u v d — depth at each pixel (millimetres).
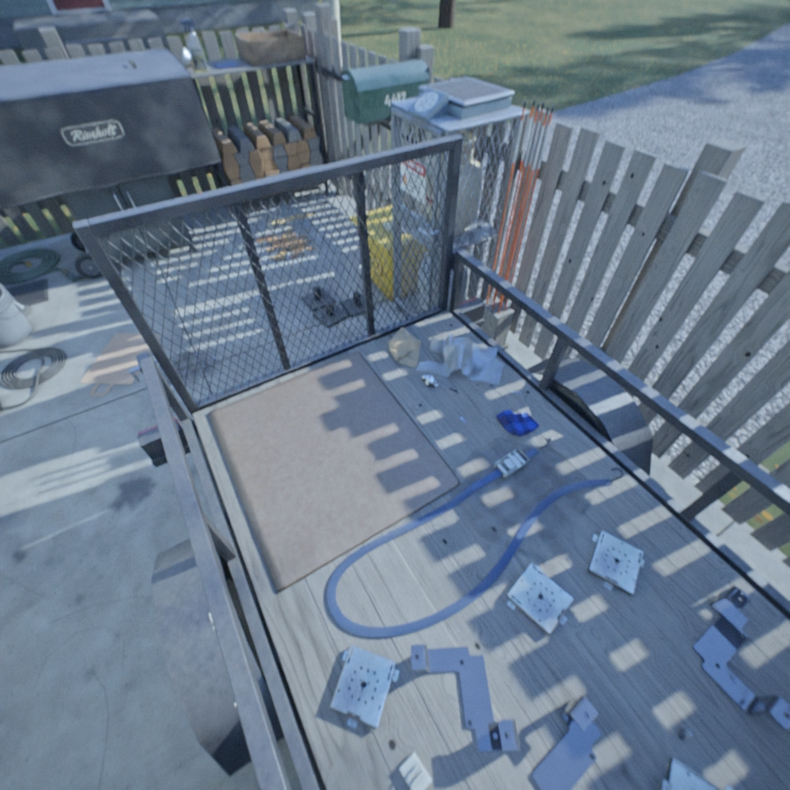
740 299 1388
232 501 1320
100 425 2142
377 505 1302
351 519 1273
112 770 1275
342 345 1779
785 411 1406
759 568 1660
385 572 1172
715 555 1199
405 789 882
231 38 3117
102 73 2430
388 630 1073
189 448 1587
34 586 1627
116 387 2315
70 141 2380
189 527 946
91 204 2687
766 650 1044
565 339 1390
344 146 3391
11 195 2406
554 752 914
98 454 2026
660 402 1183
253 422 1516
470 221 2031
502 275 2369
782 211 1205
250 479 1362
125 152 2549
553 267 2024
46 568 1672
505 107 1790
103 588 1621
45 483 1923
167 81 2425
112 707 1377
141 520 1803
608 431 1446
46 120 2272
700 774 894
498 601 1123
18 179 2377
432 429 1498
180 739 1322
